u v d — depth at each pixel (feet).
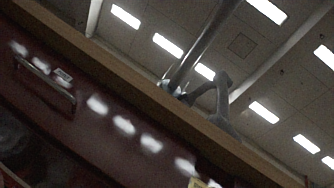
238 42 18.835
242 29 18.021
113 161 1.047
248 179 1.368
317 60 16.806
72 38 1.280
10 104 0.994
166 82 20.716
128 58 24.943
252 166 1.275
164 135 1.294
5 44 1.173
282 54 15.948
